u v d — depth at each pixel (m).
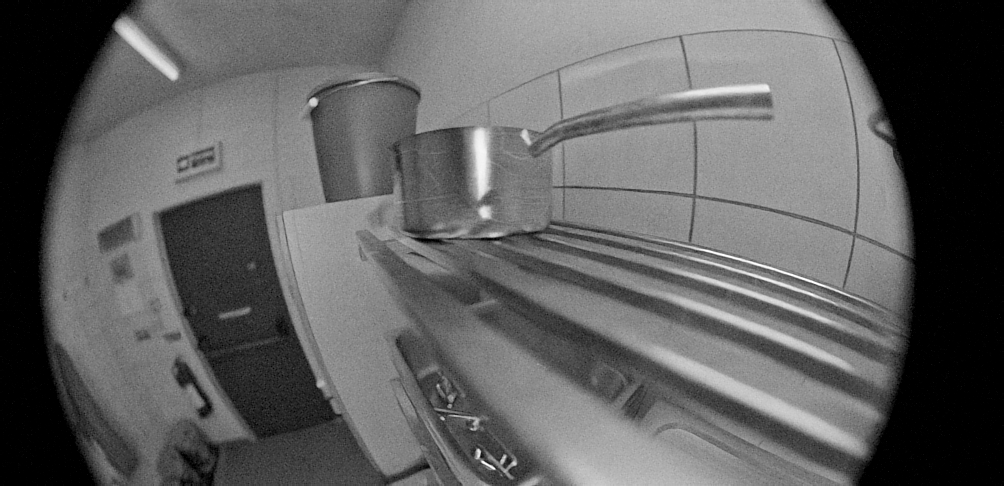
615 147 0.275
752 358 0.159
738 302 0.097
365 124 0.404
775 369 0.130
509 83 0.402
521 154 0.213
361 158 0.428
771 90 0.086
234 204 1.068
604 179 0.303
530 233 0.259
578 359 0.355
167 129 0.575
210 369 1.089
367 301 0.513
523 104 0.389
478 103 0.498
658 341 0.070
